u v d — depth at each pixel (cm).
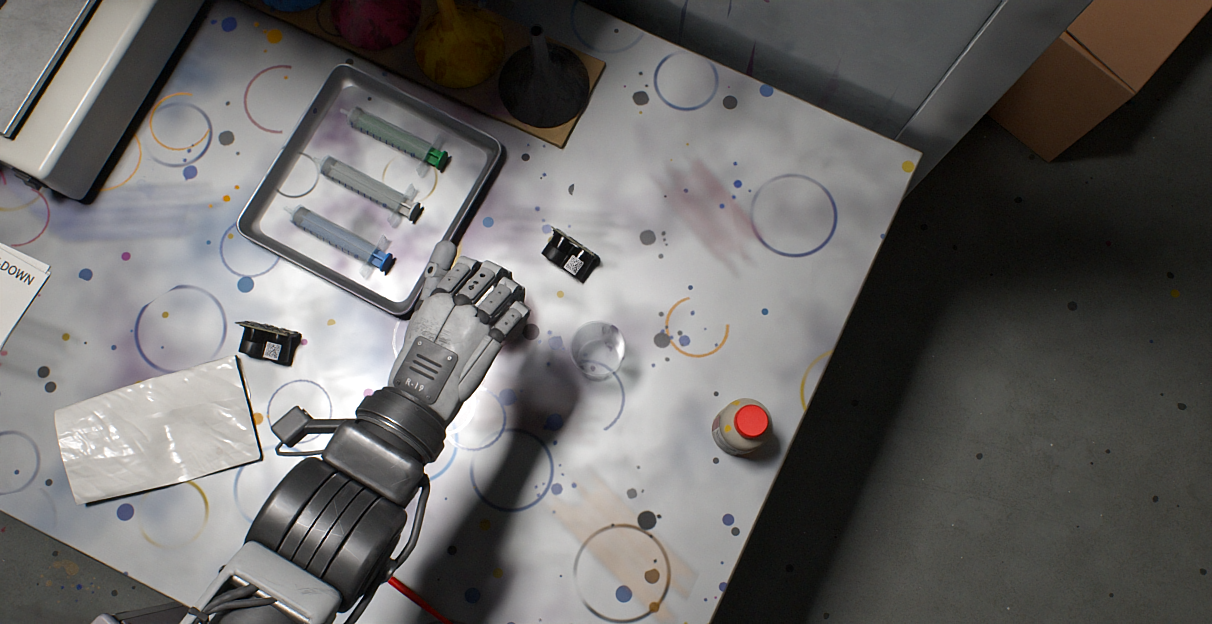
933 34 80.4
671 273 93.4
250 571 58.1
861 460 177.4
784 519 175.4
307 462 62.9
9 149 86.8
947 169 187.6
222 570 58.2
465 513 89.2
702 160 95.5
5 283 92.9
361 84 96.5
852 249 93.8
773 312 92.6
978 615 172.3
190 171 95.3
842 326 92.4
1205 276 183.6
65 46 87.6
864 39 85.6
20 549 174.6
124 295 93.0
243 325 88.9
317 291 93.1
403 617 87.5
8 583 173.6
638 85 96.9
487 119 96.3
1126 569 173.8
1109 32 157.8
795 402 91.1
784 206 94.6
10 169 95.3
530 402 91.1
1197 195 186.6
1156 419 178.7
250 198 92.7
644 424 90.7
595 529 88.9
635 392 91.2
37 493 89.6
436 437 66.0
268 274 93.4
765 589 173.2
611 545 88.7
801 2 84.7
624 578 88.1
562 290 93.1
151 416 90.2
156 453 89.4
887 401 179.4
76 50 88.5
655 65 97.3
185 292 93.1
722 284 93.2
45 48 87.0
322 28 97.2
